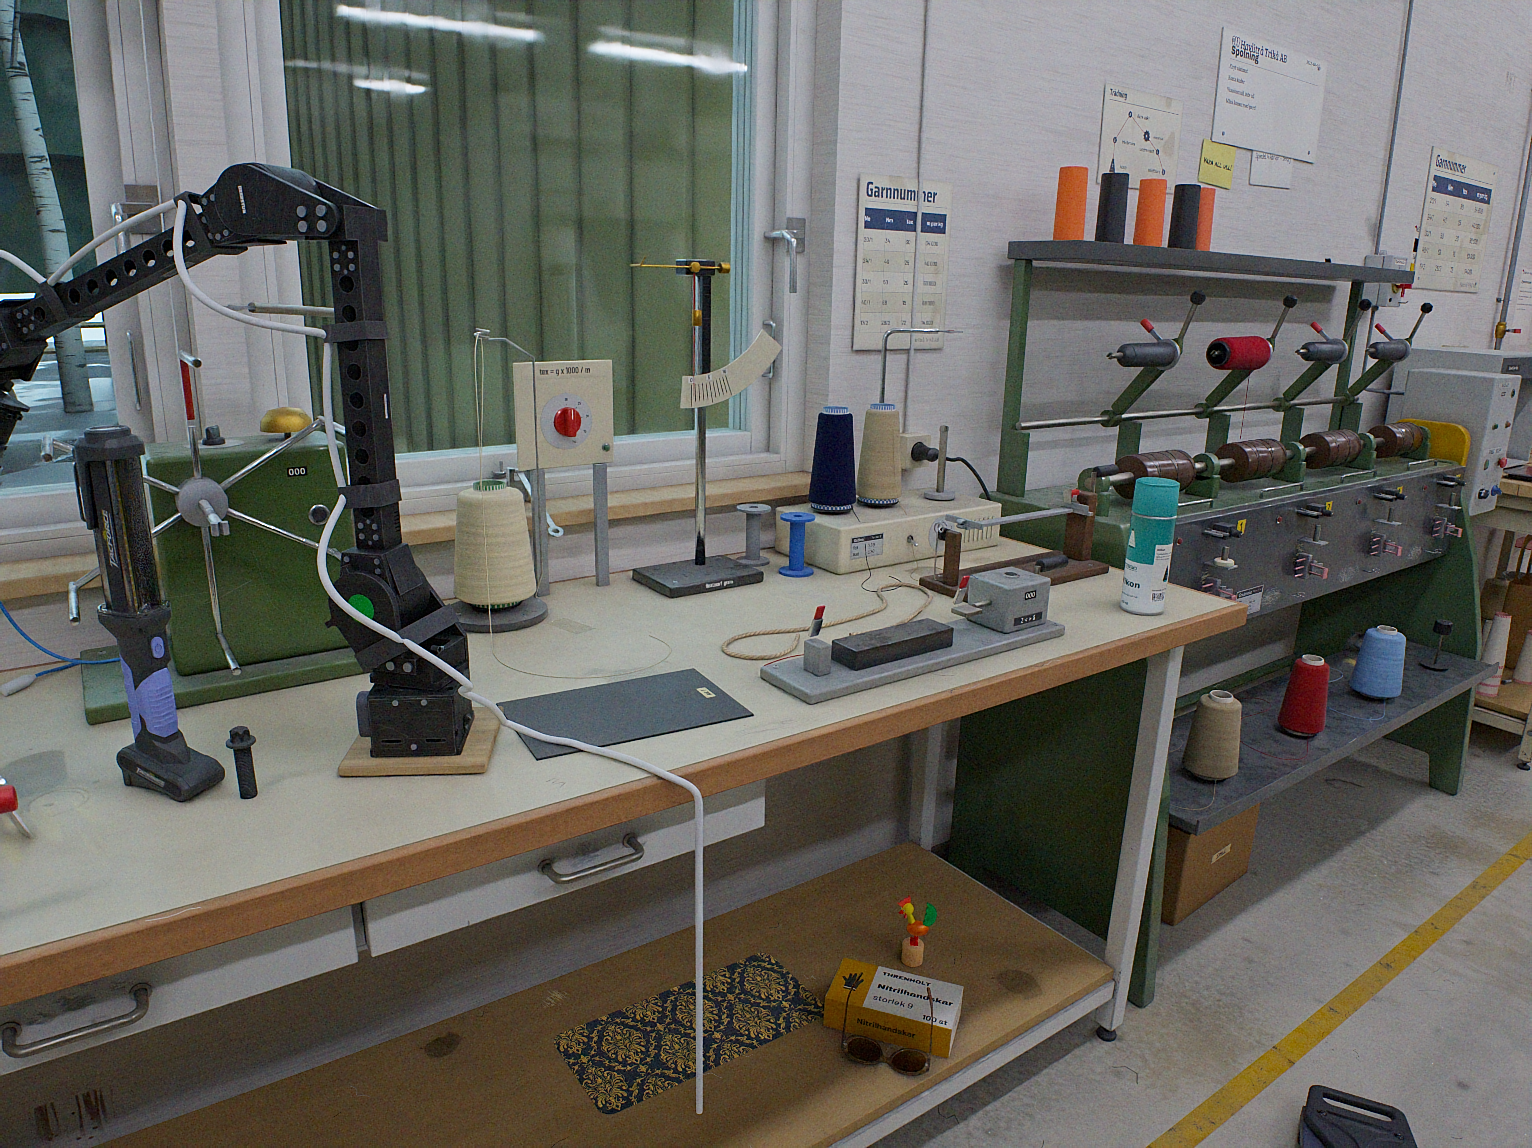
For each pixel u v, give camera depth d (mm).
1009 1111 1719
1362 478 2444
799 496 1913
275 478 1166
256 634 1196
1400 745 3166
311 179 941
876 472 1807
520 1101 1510
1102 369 2343
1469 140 3185
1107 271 2269
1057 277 2178
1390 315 3127
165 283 1296
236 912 782
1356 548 2392
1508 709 3044
